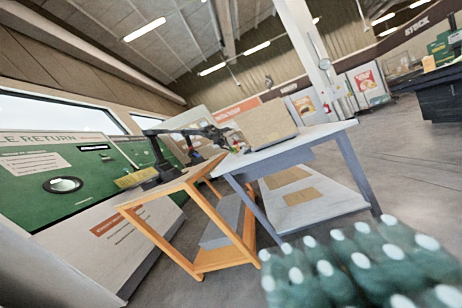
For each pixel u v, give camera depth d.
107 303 0.860
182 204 2.334
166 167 0.840
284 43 6.328
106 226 1.001
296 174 1.408
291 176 1.408
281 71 6.641
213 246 0.901
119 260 0.954
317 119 4.500
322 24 6.120
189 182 0.630
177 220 1.592
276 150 0.587
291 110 4.666
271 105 0.605
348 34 6.230
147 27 2.990
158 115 4.237
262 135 0.647
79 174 1.058
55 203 0.863
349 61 6.468
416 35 5.032
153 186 0.794
